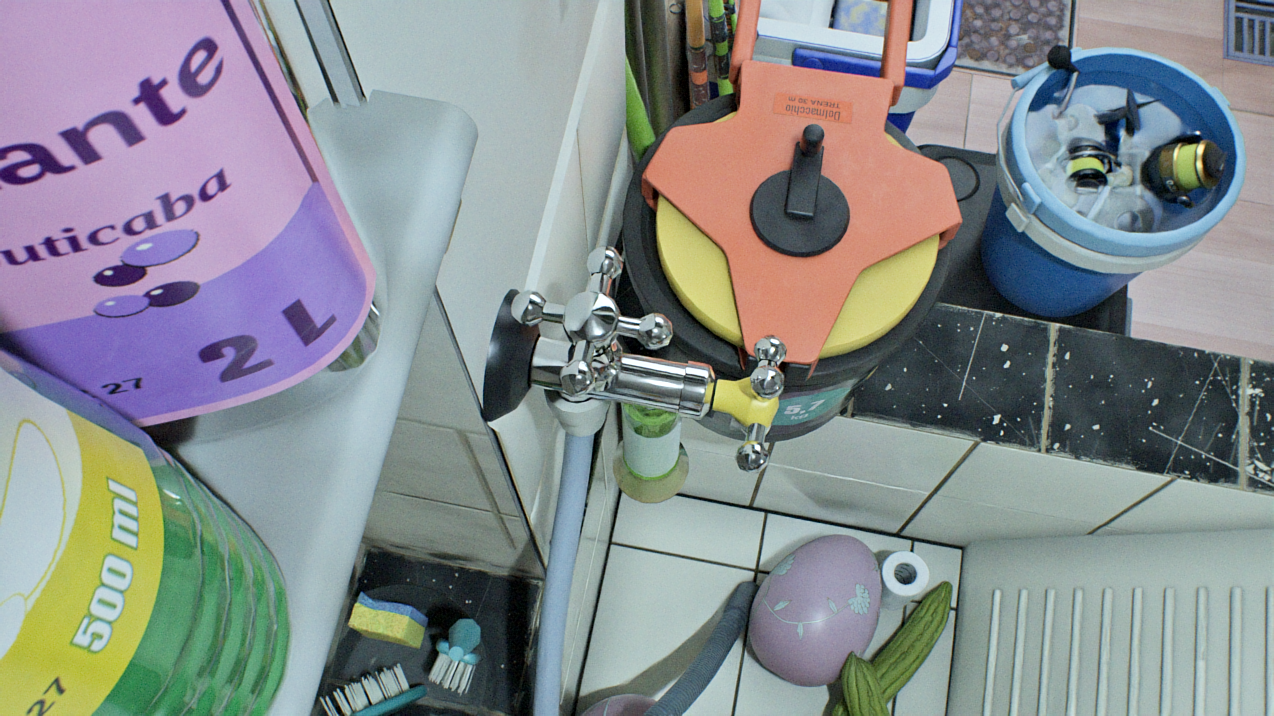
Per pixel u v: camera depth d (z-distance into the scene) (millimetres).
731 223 712
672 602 1166
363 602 781
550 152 559
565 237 627
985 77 2086
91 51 143
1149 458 899
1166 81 1297
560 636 657
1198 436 905
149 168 166
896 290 705
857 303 702
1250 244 1969
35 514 139
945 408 912
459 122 297
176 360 216
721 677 1140
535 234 560
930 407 913
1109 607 1028
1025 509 1034
